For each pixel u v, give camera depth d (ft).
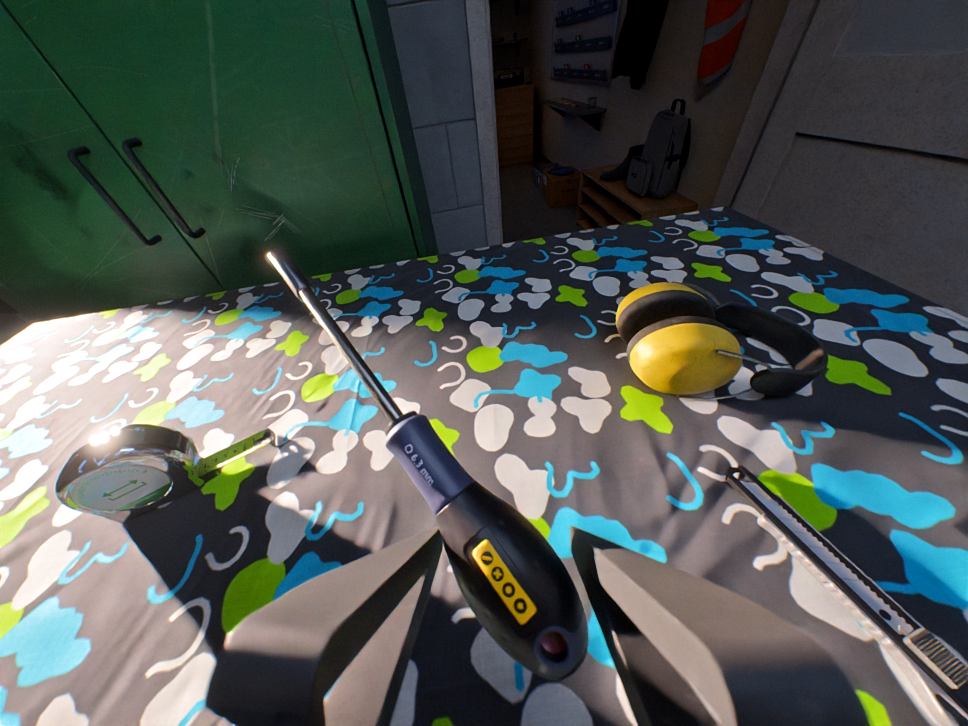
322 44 1.637
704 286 1.507
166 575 0.865
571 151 10.665
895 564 0.700
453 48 2.760
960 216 2.333
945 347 1.095
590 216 7.763
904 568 0.693
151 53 1.595
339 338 0.498
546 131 12.835
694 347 0.909
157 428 0.953
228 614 0.782
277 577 0.828
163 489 0.975
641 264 1.714
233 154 1.912
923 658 0.577
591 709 0.602
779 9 3.816
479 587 0.331
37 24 1.493
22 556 0.952
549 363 1.266
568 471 0.939
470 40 2.705
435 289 1.784
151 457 0.904
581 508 0.861
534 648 0.311
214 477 1.070
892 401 0.976
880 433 0.910
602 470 0.929
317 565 0.838
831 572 0.682
